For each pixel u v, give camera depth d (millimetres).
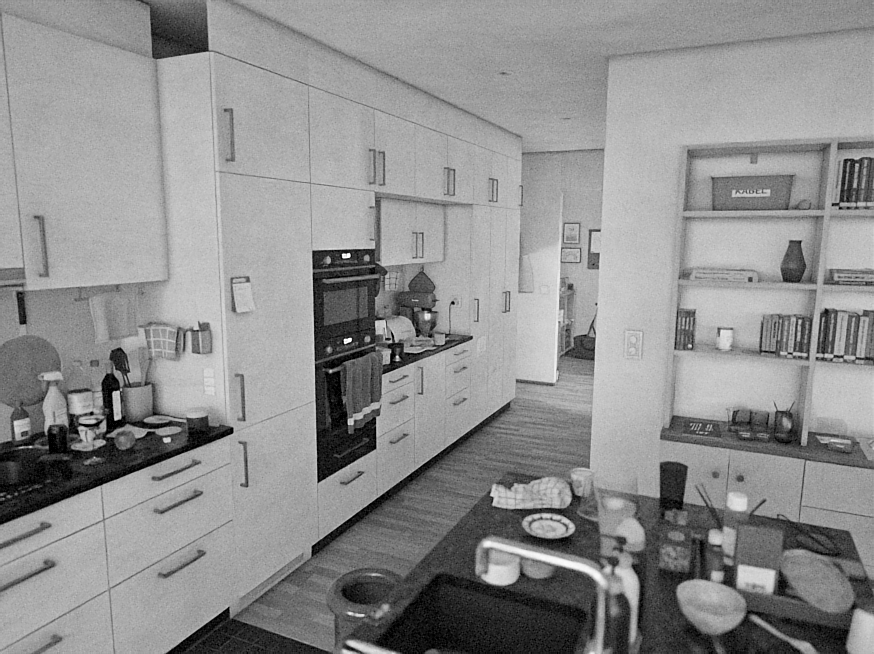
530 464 4695
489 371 5497
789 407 3063
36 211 2131
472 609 1481
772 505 2826
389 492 4068
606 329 3389
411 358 4091
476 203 4939
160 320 2715
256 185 2666
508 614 1442
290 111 2831
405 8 2534
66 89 2195
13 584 1815
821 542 1644
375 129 3499
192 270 2595
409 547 3435
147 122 2503
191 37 2930
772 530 1363
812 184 2897
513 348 6074
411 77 3645
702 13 2565
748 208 2821
